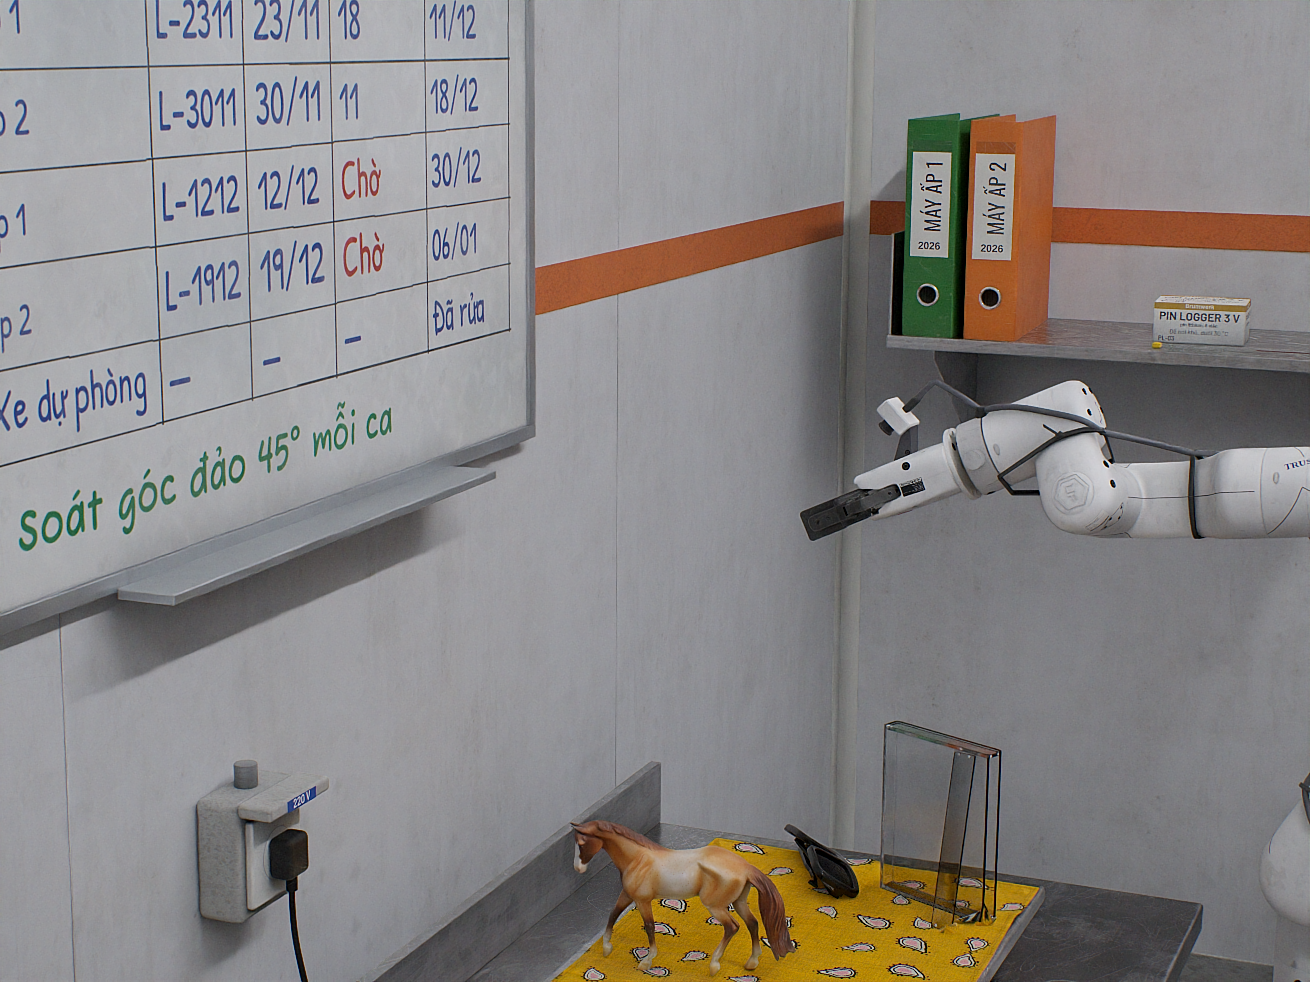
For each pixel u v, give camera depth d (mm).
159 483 1982
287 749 2248
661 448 3086
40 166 1798
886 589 3854
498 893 2523
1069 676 3759
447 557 2531
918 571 3826
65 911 1936
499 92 2519
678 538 3171
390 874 2469
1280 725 3640
